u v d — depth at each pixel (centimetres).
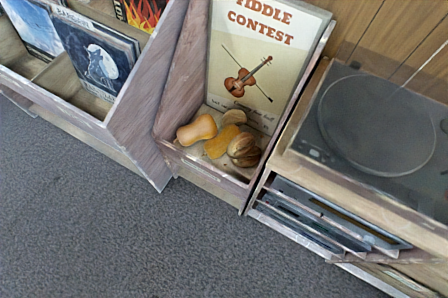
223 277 129.7
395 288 124.2
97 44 77.3
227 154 109.3
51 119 155.3
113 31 76.3
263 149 122.5
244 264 132.8
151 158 115.2
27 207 140.5
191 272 130.0
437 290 83.2
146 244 134.9
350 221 75.6
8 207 140.1
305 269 133.1
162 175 137.2
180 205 144.7
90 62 86.6
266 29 86.2
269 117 115.8
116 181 149.1
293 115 73.2
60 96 97.0
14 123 162.8
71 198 143.7
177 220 141.0
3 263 128.1
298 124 66.8
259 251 135.9
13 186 145.2
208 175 106.3
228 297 126.0
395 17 68.2
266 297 126.7
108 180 149.2
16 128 161.3
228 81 112.2
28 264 128.4
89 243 133.9
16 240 133.0
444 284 76.0
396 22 69.0
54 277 126.4
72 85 99.6
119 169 152.4
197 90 118.3
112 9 99.8
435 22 64.6
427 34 67.6
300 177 65.0
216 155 112.4
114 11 101.1
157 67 86.3
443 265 65.8
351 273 128.4
